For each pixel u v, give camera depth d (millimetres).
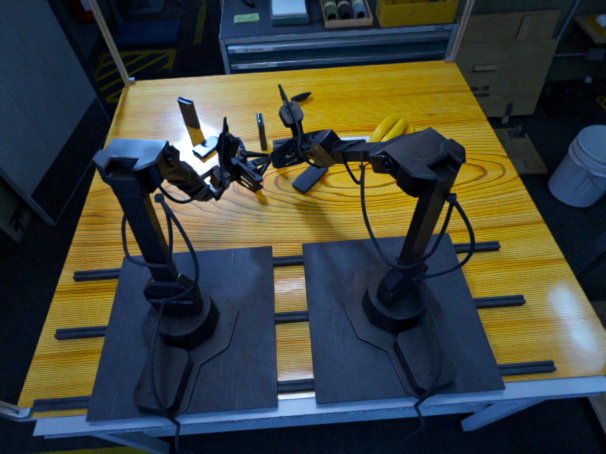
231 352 816
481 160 1160
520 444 1505
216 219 1061
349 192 1102
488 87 2449
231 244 1010
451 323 837
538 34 2342
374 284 808
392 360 786
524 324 857
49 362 842
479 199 1071
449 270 678
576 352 817
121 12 3763
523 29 2300
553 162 2389
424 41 1599
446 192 547
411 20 1561
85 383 813
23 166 1959
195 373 784
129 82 1451
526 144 2457
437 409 1381
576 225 2105
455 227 1018
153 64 3196
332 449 1517
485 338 815
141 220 595
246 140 1248
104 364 810
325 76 1444
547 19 2285
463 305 860
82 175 2428
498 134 2521
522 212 1040
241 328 846
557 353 817
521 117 2648
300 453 1512
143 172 553
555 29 2367
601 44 2467
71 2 2774
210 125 1298
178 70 3131
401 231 1016
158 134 1280
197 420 767
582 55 2499
